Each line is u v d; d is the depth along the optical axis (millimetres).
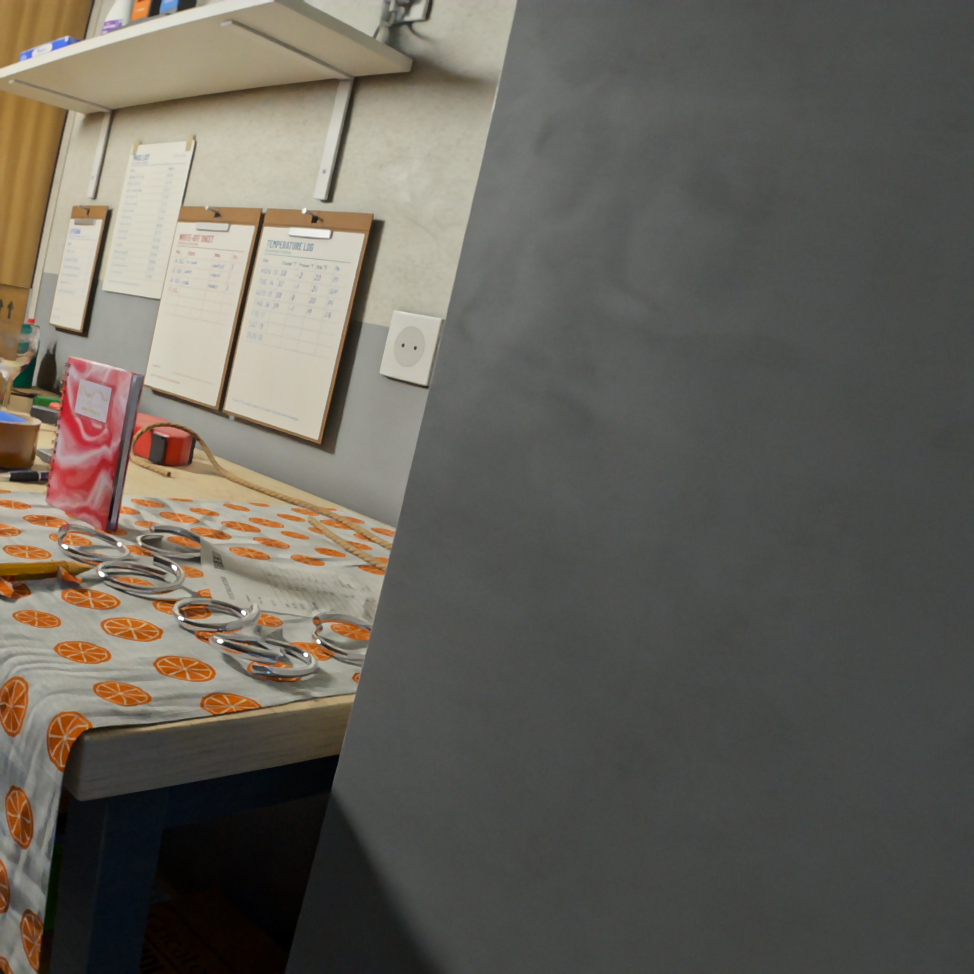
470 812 411
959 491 260
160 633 574
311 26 1002
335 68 1150
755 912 311
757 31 299
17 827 458
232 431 1382
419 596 433
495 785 401
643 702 348
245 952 1075
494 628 401
